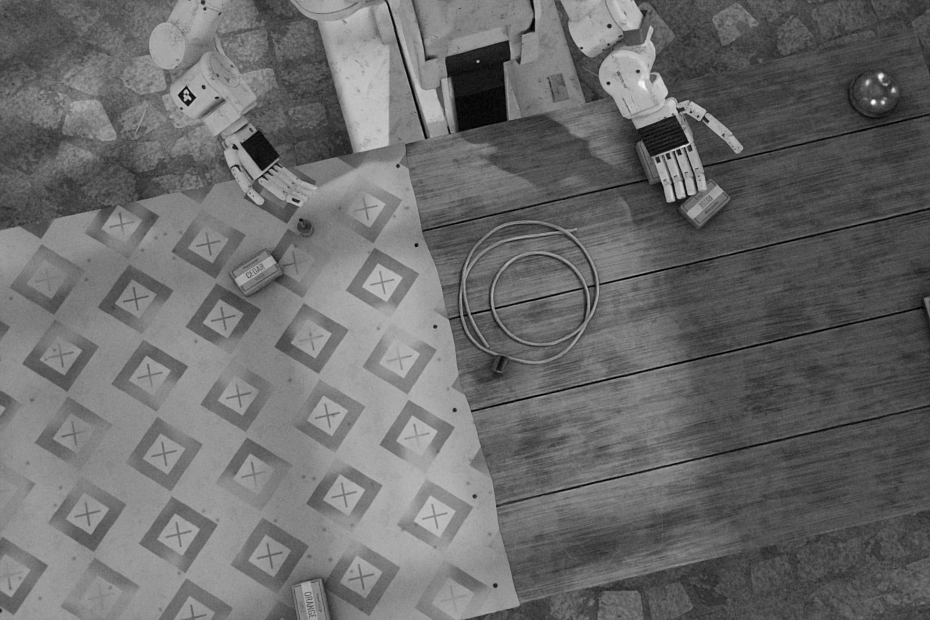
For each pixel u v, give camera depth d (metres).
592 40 2.073
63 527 2.157
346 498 2.162
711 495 2.160
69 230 2.263
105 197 3.089
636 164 2.281
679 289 2.233
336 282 2.240
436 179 2.279
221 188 2.277
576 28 2.079
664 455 2.174
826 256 2.243
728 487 2.162
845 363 2.204
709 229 2.255
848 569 2.896
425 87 2.238
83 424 2.192
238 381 2.205
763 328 2.218
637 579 2.893
